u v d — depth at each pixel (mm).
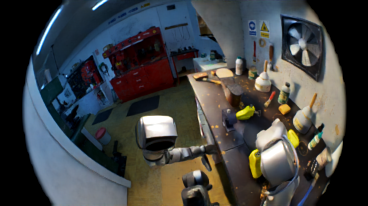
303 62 229
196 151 438
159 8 1820
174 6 1838
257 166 221
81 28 993
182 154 392
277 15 223
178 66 3045
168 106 2170
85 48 1856
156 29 1928
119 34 2041
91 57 2130
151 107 2278
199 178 430
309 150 161
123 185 877
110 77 2795
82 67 2185
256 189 192
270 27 343
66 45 991
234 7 492
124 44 1977
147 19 1976
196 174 448
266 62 434
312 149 151
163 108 2155
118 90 2516
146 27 2127
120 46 1978
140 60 2519
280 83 472
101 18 1298
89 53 2033
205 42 1850
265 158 102
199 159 1181
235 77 719
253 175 223
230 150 327
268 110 406
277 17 234
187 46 2684
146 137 153
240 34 660
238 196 198
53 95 363
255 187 198
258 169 216
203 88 681
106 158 1036
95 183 533
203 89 671
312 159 112
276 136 131
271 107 414
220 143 359
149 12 1845
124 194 837
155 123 185
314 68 152
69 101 2741
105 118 2437
